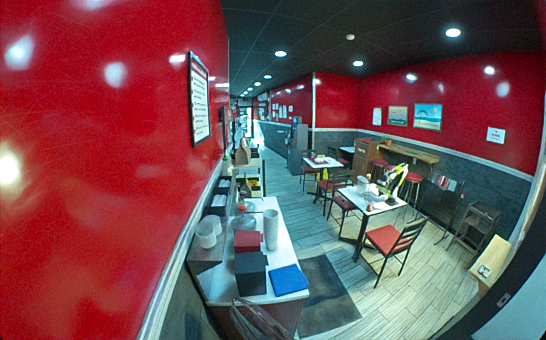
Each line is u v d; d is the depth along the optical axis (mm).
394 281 1207
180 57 511
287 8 1268
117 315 131
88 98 157
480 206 1096
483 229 895
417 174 2192
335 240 2010
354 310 1020
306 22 1524
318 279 1437
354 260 1625
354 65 2980
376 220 2313
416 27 1111
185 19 493
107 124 208
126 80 247
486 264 323
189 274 479
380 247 1239
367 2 985
